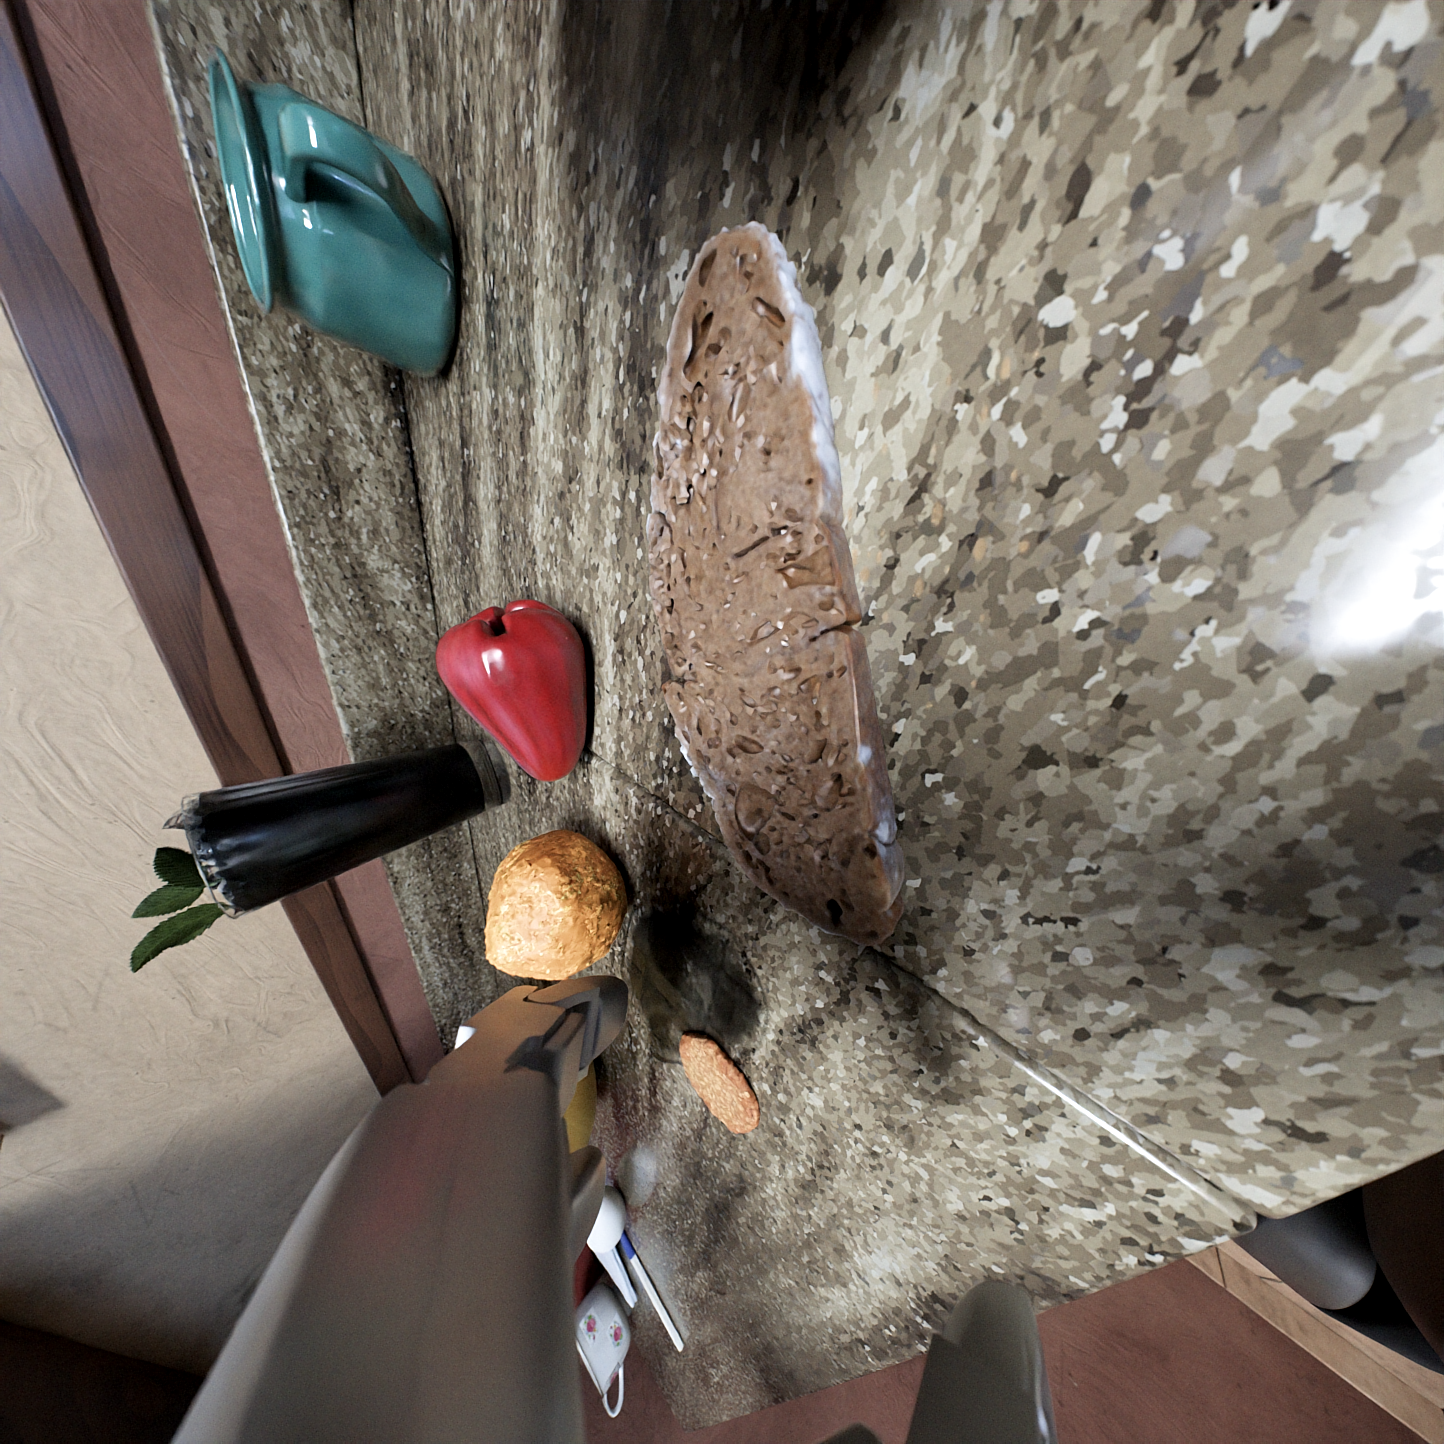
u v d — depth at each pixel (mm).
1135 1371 634
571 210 131
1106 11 56
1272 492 58
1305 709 61
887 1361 177
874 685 105
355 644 292
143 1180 340
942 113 70
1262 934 70
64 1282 321
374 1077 482
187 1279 404
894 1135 139
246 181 163
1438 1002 58
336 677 291
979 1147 118
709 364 100
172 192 185
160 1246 371
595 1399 557
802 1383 243
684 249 109
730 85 91
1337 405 53
